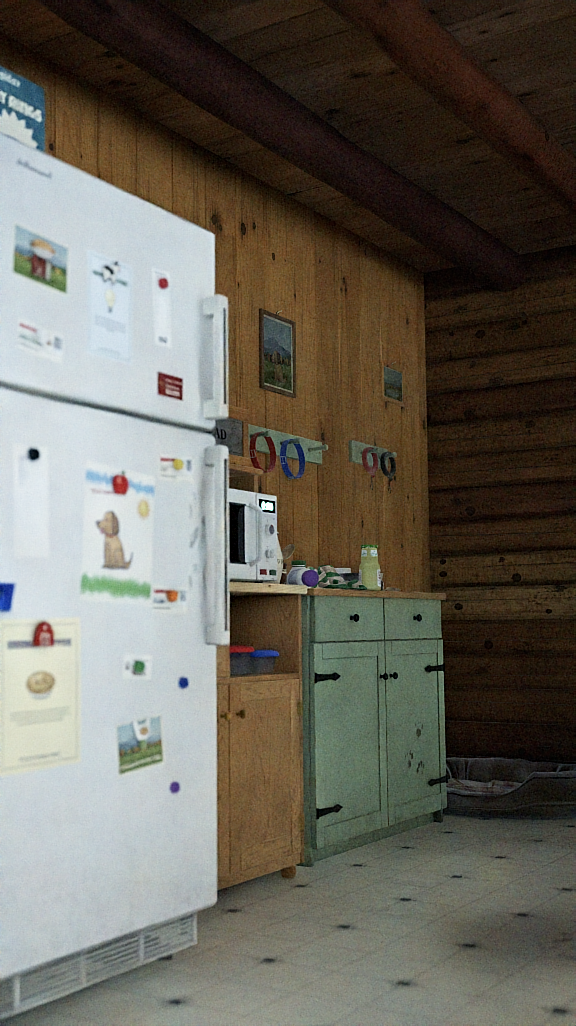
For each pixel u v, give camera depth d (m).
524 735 5.131
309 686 3.675
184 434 2.617
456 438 5.417
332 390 4.761
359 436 4.931
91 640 2.318
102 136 3.642
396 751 4.108
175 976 2.504
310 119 3.727
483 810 4.492
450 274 5.500
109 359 2.416
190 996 2.368
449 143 4.086
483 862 3.665
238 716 3.252
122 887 2.351
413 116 3.869
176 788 2.498
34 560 2.199
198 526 2.639
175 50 3.166
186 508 2.606
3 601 2.109
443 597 4.474
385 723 4.042
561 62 3.512
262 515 3.470
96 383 2.378
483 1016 2.230
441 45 3.183
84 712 2.289
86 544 2.322
